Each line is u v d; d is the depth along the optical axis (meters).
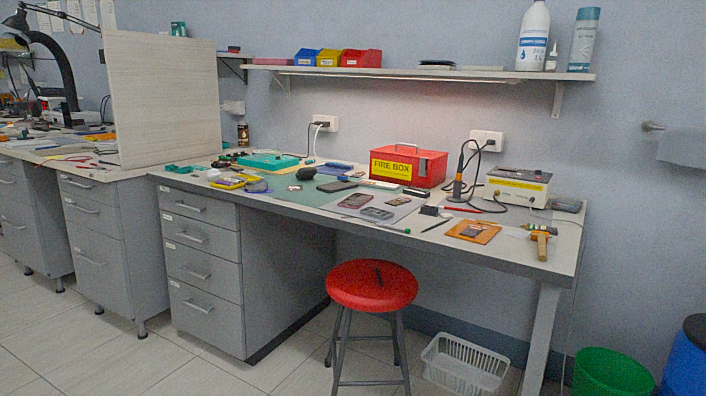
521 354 1.721
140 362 1.703
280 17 1.938
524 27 1.323
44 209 2.040
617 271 1.460
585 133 1.408
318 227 1.913
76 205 1.759
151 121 1.670
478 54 1.524
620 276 1.459
